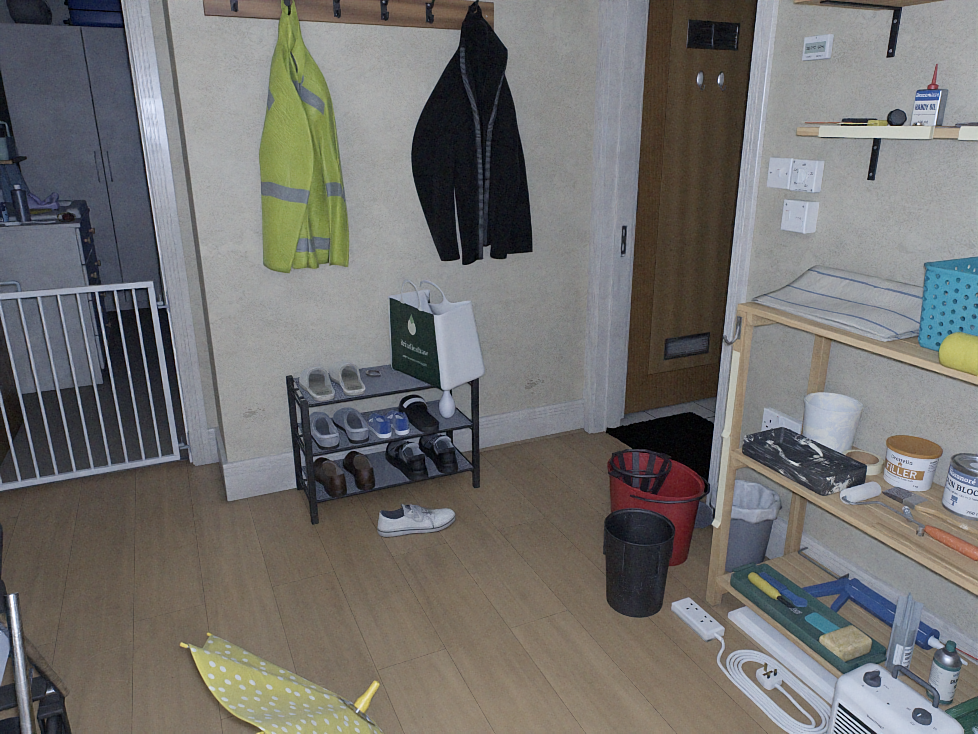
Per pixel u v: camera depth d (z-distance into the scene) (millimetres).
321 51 2395
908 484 1726
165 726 1683
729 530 2205
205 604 2110
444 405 2722
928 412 1785
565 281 3058
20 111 4756
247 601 2123
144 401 3646
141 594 2154
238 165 2387
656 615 2062
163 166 2602
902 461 1719
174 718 1706
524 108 2757
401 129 2581
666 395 3542
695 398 3631
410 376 2660
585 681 1819
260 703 1164
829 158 1945
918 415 1810
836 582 1983
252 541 2427
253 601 2123
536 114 2785
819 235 2008
